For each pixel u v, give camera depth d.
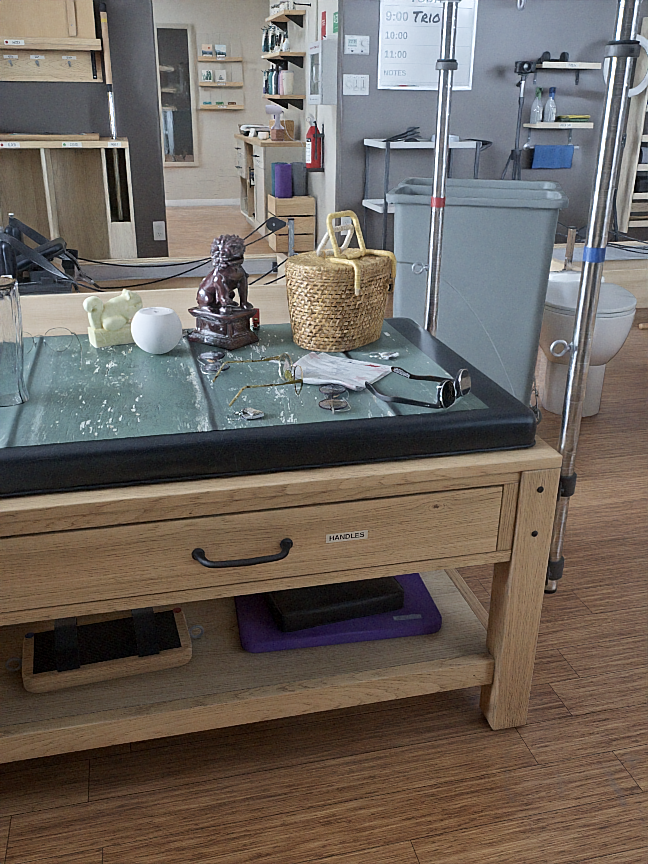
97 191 4.776
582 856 1.298
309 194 6.399
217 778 1.440
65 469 1.181
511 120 5.224
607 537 2.244
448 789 1.422
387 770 1.460
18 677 1.446
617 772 1.461
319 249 1.631
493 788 1.425
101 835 1.327
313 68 5.099
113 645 1.480
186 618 1.614
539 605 1.447
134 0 4.469
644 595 1.983
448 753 1.500
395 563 1.349
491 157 5.286
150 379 1.468
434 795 1.409
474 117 5.160
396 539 1.325
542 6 4.997
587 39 5.140
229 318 1.613
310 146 5.789
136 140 4.744
